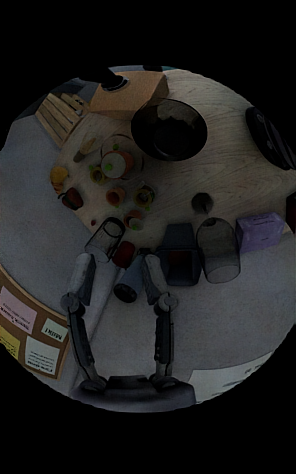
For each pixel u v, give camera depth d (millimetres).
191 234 286
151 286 63
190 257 422
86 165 276
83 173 300
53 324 286
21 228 292
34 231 355
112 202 321
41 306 279
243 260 312
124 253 442
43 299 310
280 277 133
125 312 471
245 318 167
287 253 137
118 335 378
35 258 338
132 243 491
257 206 200
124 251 448
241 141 104
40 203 391
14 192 241
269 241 187
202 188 248
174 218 344
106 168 188
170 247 258
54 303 349
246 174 161
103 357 288
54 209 464
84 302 53
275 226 147
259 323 110
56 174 250
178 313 342
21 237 289
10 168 170
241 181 183
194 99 68
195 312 308
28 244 318
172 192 285
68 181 333
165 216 348
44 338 202
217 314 251
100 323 479
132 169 265
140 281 341
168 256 380
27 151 241
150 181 279
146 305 447
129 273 352
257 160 112
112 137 202
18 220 278
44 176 402
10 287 176
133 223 329
